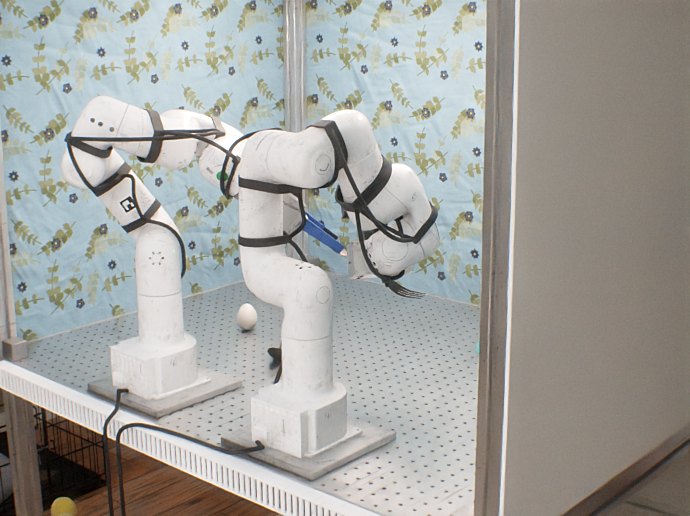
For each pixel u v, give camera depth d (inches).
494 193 51.29
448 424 71.89
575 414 58.54
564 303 55.60
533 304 53.22
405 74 97.94
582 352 57.99
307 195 108.67
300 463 64.97
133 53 91.73
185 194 98.66
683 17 61.47
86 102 88.91
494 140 50.64
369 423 70.79
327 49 103.50
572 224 54.97
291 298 65.67
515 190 50.37
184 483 140.73
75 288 90.97
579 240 55.79
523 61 49.25
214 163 73.50
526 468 55.35
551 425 56.65
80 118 72.32
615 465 63.61
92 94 89.23
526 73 49.59
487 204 51.52
